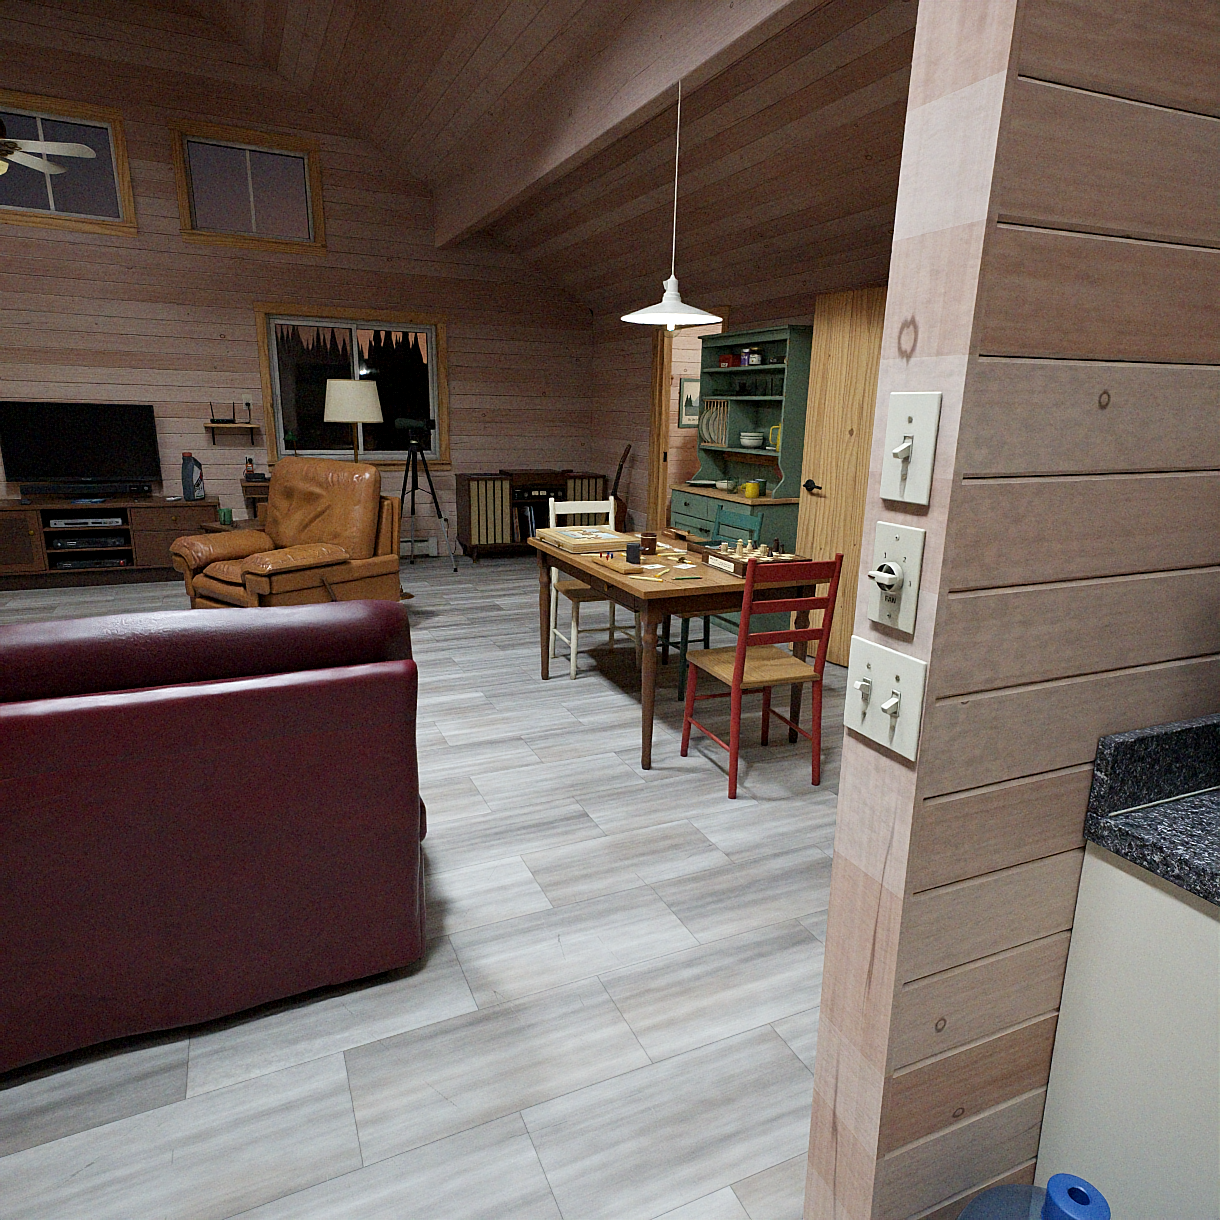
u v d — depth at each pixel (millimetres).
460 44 4593
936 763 921
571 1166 1570
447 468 7424
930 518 864
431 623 5308
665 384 6683
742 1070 1797
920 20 830
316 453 7025
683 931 2256
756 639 2900
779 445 4849
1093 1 769
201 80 6082
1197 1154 981
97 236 6034
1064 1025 1122
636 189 5095
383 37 4955
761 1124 1667
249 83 6202
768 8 2744
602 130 3923
